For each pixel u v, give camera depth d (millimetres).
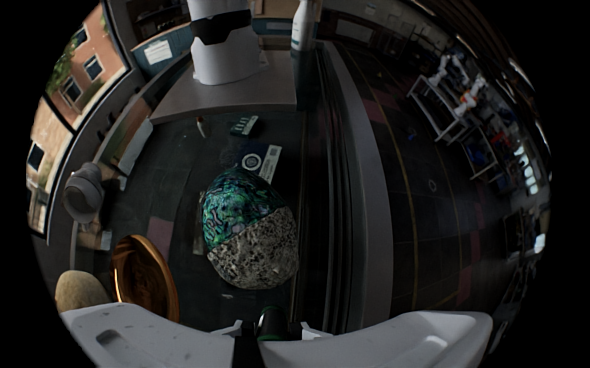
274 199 154
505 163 749
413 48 2709
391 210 1198
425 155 1555
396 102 2013
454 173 1518
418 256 1025
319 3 687
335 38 3670
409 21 2133
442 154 1640
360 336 50
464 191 1405
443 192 1343
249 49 213
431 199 1283
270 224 128
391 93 2138
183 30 811
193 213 161
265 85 244
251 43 205
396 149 1513
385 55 3690
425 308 794
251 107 226
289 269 123
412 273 961
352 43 3644
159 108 215
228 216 126
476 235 1107
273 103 222
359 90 1977
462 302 717
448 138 1522
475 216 1240
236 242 116
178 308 105
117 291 91
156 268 126
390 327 50
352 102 272
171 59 1106
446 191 1355
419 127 1810
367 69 2501
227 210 128
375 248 160
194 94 230
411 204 1237
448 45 2023
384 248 160
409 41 2842
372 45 3612
